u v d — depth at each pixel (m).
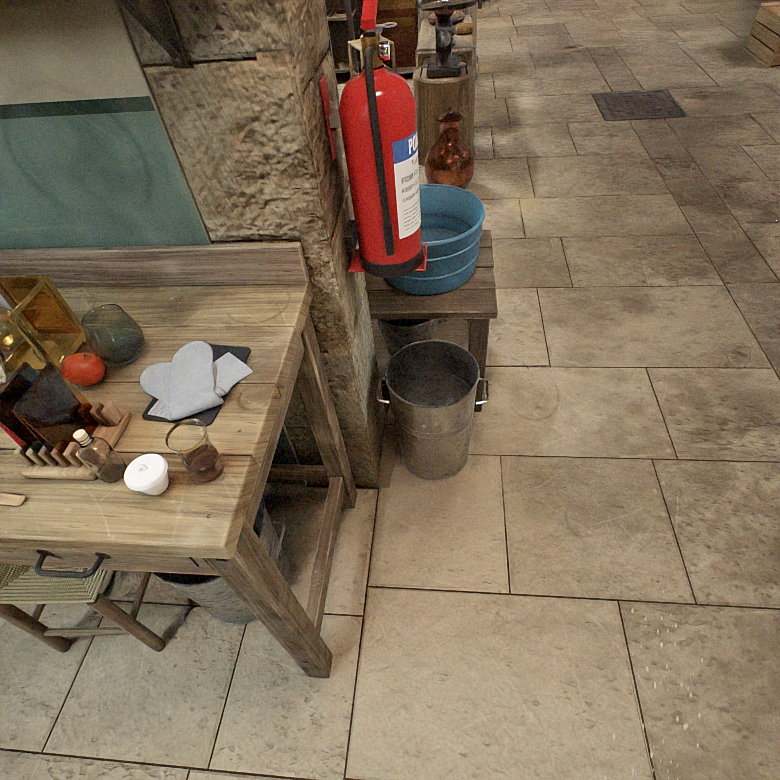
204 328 0.976
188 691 1.327
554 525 1.558
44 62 0.787
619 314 2.183
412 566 1.505
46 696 1.345
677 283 2.293
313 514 1.648
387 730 1.235
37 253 1.045
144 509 0.714
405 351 1.548
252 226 0.979
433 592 1.450
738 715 1.201
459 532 1.566
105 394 0.876
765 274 2.288
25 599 1.162
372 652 1.356
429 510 1.625
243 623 1.427
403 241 1.074
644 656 1.299
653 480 1.635
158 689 1.335
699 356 1.983
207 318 0.996
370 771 1.184
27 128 0.868
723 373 1.915
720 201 2.728
